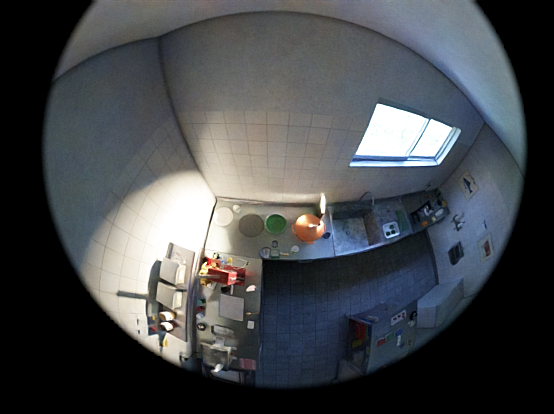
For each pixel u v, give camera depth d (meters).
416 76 0.616
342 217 1.831
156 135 0.693
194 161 1.219
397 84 0.691
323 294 1.351
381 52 0.574
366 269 1.598
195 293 0.705
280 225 1.531
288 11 0.478
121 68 0.289
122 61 0.277
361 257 1.800
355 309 1.017
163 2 0.131
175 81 0.700
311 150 1.106
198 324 0.394
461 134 0.868
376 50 0.573
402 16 0.186
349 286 1.404
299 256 1.249
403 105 0.868
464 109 0.637
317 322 0.931
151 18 0.183
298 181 1.385
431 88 0.638
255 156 1.159
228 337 0.364
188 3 0.210
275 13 0.488
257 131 0.992
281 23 0.528
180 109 0.848
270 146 1.084
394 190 1.620
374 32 0.499
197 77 0.706
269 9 0.449
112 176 0.327
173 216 0.825
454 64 0.227
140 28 0.202
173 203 0.854
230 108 0.867
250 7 0.401
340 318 0.931
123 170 0.411
